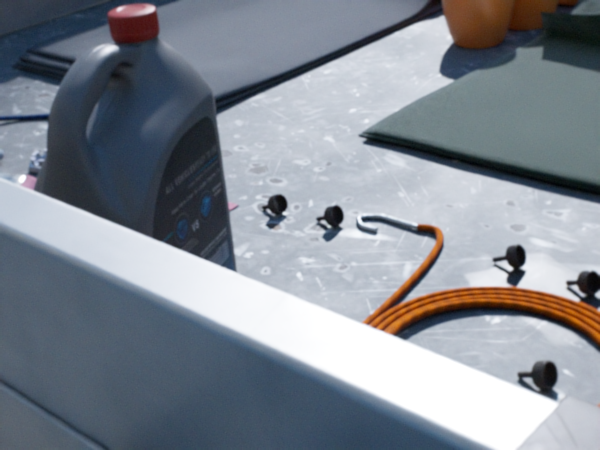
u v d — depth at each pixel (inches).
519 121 49.50
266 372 9.54
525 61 57.16
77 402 12.98
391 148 48.98
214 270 10.90
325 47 63.23
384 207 43.18
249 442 10.32
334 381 8.91
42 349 13.05
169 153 30.70
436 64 59.94
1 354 14.14
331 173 46.95
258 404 9.89
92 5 80.98
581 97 51.85
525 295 35.20
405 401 8.51
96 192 29.19
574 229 39.81
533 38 62.76
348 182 45.86
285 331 9.67
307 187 45.78
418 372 8.87
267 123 53.66
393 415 8.47
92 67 29.34
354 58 62.50
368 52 63.34
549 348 32.68
